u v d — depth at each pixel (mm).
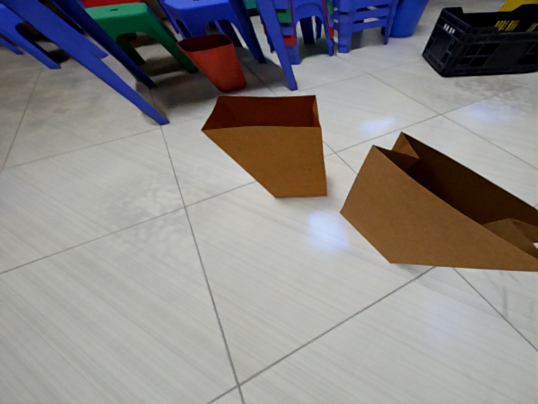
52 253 433
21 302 377
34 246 443
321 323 350
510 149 596
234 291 382
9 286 394
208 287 388
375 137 639
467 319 349
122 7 749
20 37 856
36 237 455
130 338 342
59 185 544
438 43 856
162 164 586
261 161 307
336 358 321
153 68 966
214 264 412
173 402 295
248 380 309
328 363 318
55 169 580
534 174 538
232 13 816
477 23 878
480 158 576
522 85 812
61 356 329
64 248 439
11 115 749
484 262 167
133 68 775
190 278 397
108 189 534
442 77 863
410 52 1025
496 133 640
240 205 496
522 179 529
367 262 410
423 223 199
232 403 294
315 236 445
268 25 573
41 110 764
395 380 305
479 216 203
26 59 1057
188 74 923
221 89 803
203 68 694
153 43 1162
